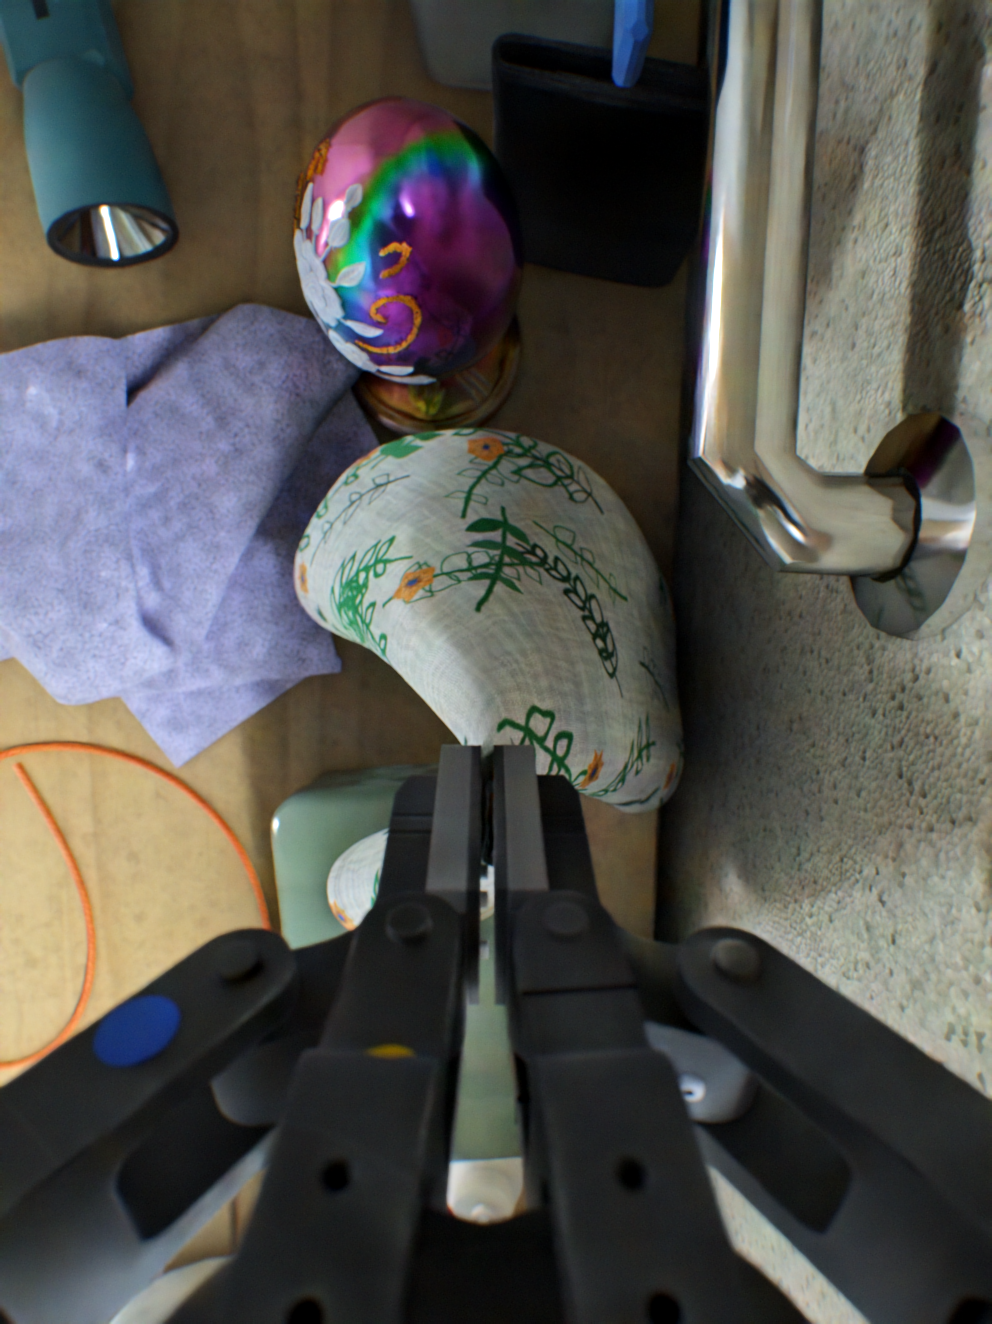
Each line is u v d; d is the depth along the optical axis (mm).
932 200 147
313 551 240
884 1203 63
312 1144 56
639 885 321
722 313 136
